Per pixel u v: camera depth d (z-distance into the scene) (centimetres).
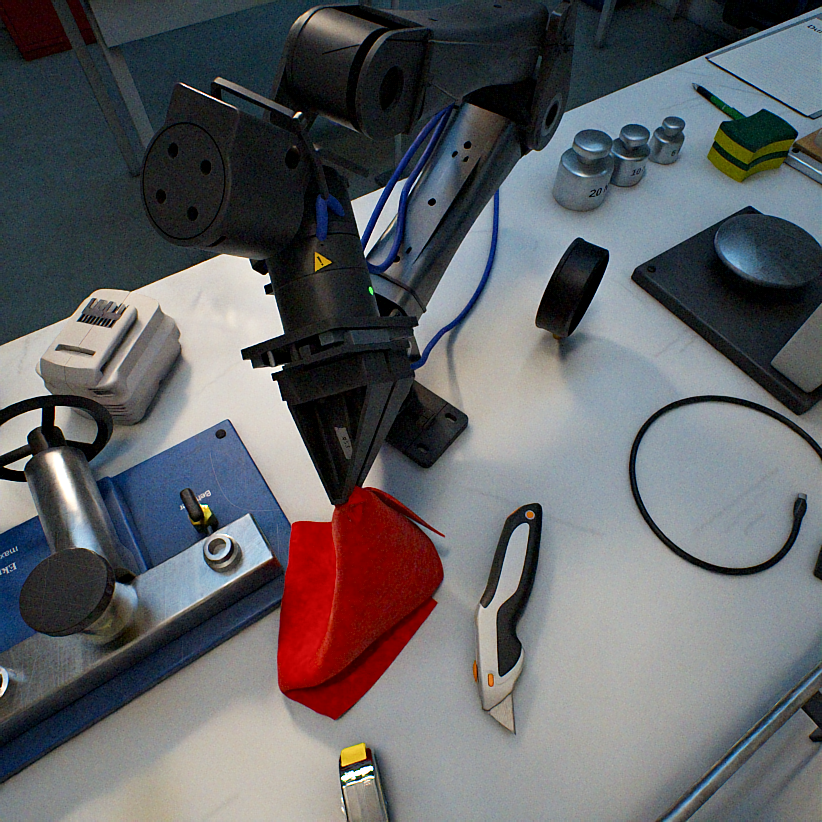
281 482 57.4
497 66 41.4
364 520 38.4
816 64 100.9
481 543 54.0
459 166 50.5
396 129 35.4
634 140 77.9
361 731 45.6
